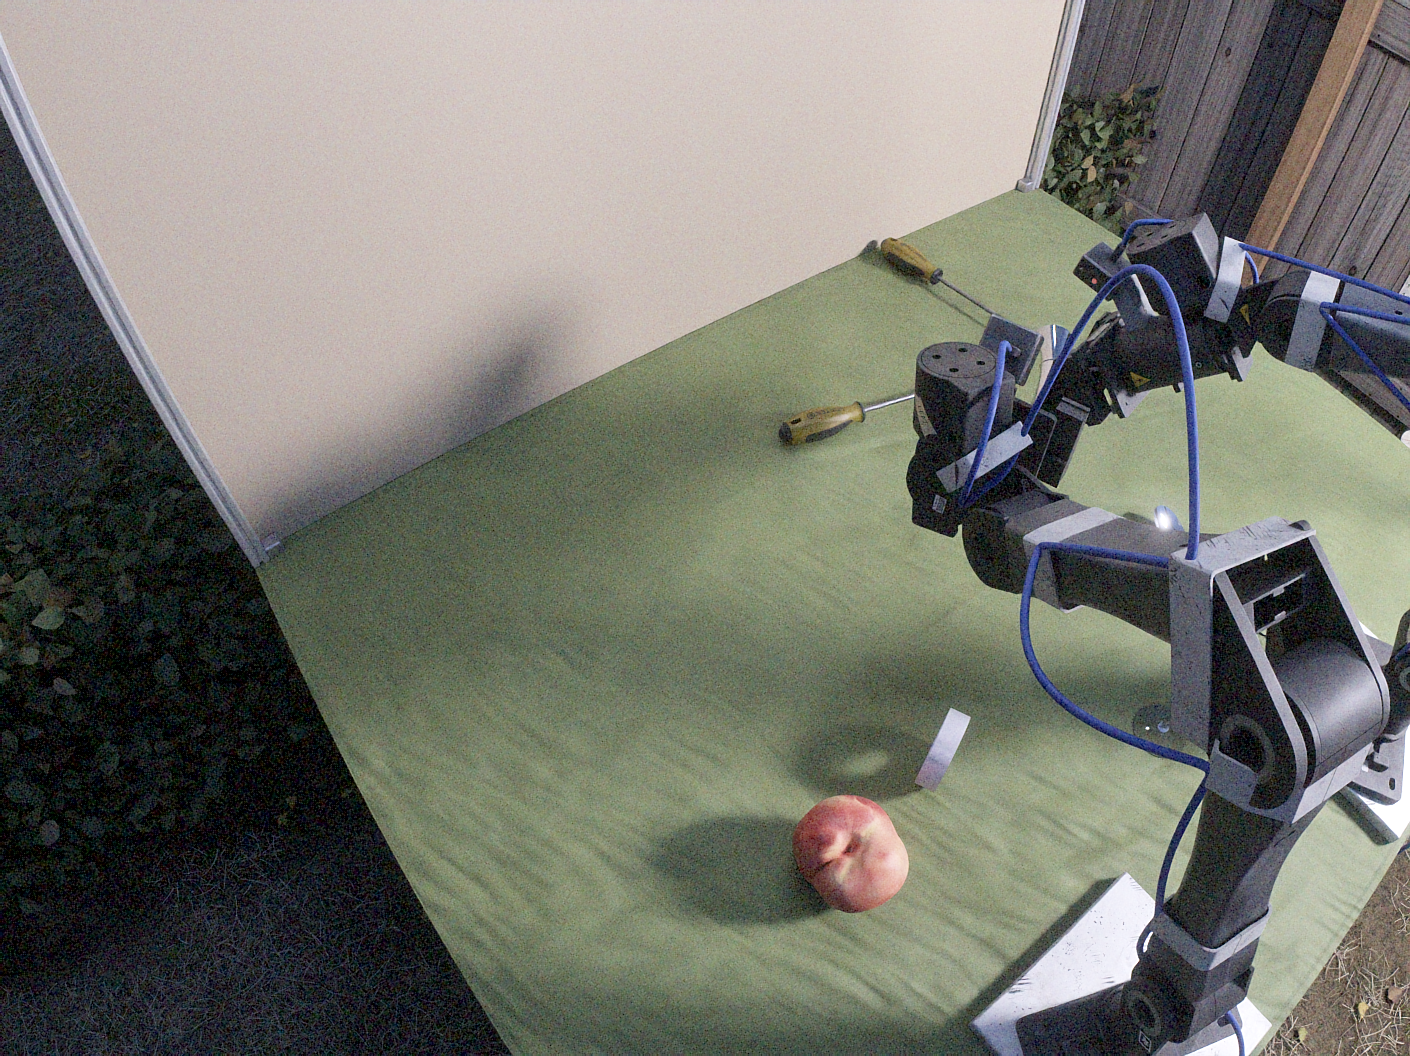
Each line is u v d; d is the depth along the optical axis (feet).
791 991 2.131
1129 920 2.165
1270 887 1.494
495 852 2.357
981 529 1.968
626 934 2.224
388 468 3.144
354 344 2.707
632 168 2.937
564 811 2.438
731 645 2.780
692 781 2.500
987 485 2.044
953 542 3.031
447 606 2.860
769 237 3.604
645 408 3.424
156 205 1.998
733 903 2.280
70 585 3.773
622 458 3.263
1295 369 3.658
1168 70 6.475
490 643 2.776
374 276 2.592
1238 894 1.432
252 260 2.290
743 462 3.253
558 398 3.460
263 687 4.756
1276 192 6.041
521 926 2.230
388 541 3.023
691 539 3.035
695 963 2.178
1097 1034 1.952
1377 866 2.242
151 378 2.252
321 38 1.995
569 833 2.398
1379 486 3.217
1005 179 4.391
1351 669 1.205
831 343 3.669
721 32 2.755
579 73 2.553
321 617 2.825
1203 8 5.897
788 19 2.877
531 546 3.014
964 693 2.671
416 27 2.137
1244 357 2.106
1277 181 5.983
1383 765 2.339
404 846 2.357
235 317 2.368
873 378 3.538
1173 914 1.580
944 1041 2.038
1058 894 2.272
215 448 2.602
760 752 2.556
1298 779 1.148
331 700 2.637
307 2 1.905
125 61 1.706
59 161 1.747
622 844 2.381
